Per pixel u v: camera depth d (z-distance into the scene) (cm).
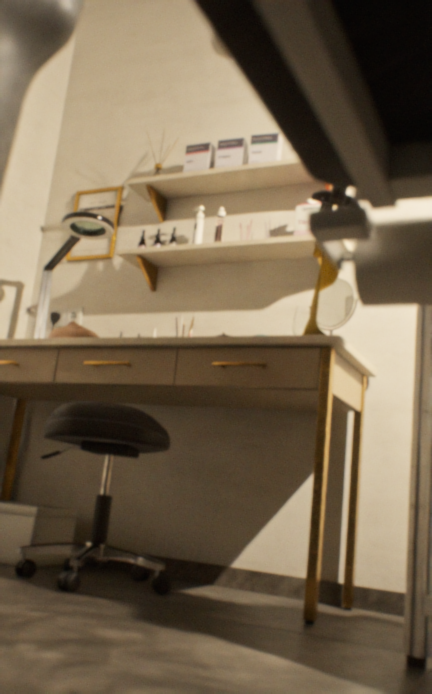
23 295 299.6
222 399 227.0
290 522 230.0
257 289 256.8
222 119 283.0
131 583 219.0
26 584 193.6
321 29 48.1
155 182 270.3
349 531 214.0
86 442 211.8
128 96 308.6
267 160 255.6
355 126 57.9
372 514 219.3
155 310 274.1
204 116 287.4
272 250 246.8
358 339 235.4
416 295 77.2
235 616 175.9
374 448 224.1
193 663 120.8
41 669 106.6
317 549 179.1
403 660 142.5
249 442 243.2
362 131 58.8
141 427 202.7
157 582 200.6
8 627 134.6
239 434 245.6
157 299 275.0
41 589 187.2
